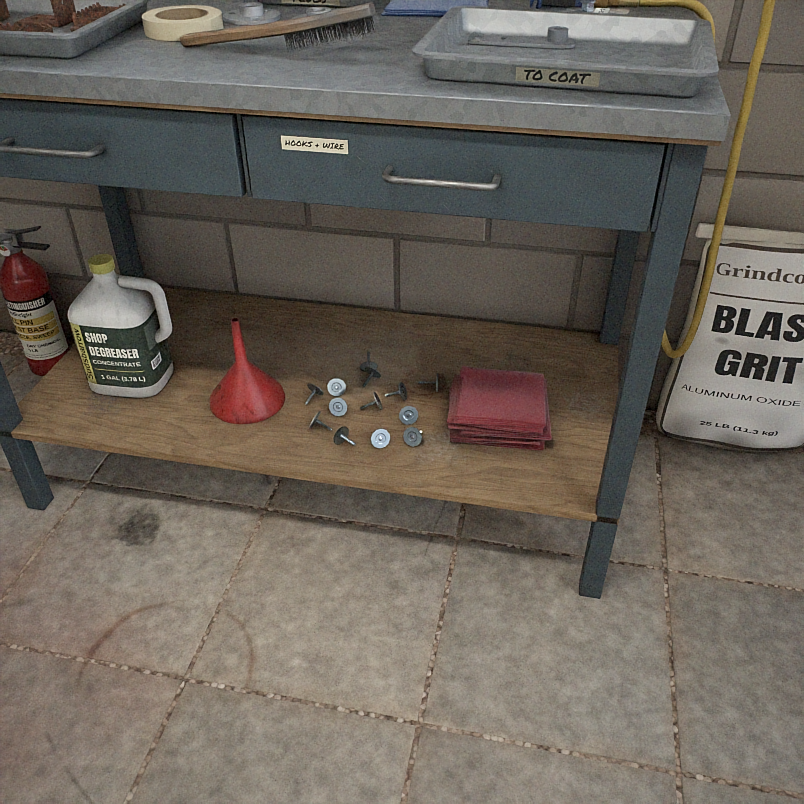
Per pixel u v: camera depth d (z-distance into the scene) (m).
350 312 1.846
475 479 1.404
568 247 1.696
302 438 1.493
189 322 1.814
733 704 1.299
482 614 1.440
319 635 1.406
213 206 1.811
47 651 1.385
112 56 1.082
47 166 1.126
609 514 1.329
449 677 1.339
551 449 1.467
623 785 1.195
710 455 1.777
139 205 1.850
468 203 1.031
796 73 1.407
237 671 1.350
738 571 1.517
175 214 1.849
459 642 1.393
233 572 1.522
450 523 1.617
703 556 1.546
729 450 1.776
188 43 1.110
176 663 1.362
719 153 1.515
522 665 1.357
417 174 1.021
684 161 0.951
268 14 1.248
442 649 1.382
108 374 1.557
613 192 0.984
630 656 1.370
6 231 1.836
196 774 1.210
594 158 0.963
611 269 1.665
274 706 1.299
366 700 1.307
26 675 1.345
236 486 1.703
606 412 1.552
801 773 1.209
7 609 1.451
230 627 1.420
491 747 1.243
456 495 1.375
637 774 1.209
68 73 1.019
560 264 1.724
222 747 1.244
